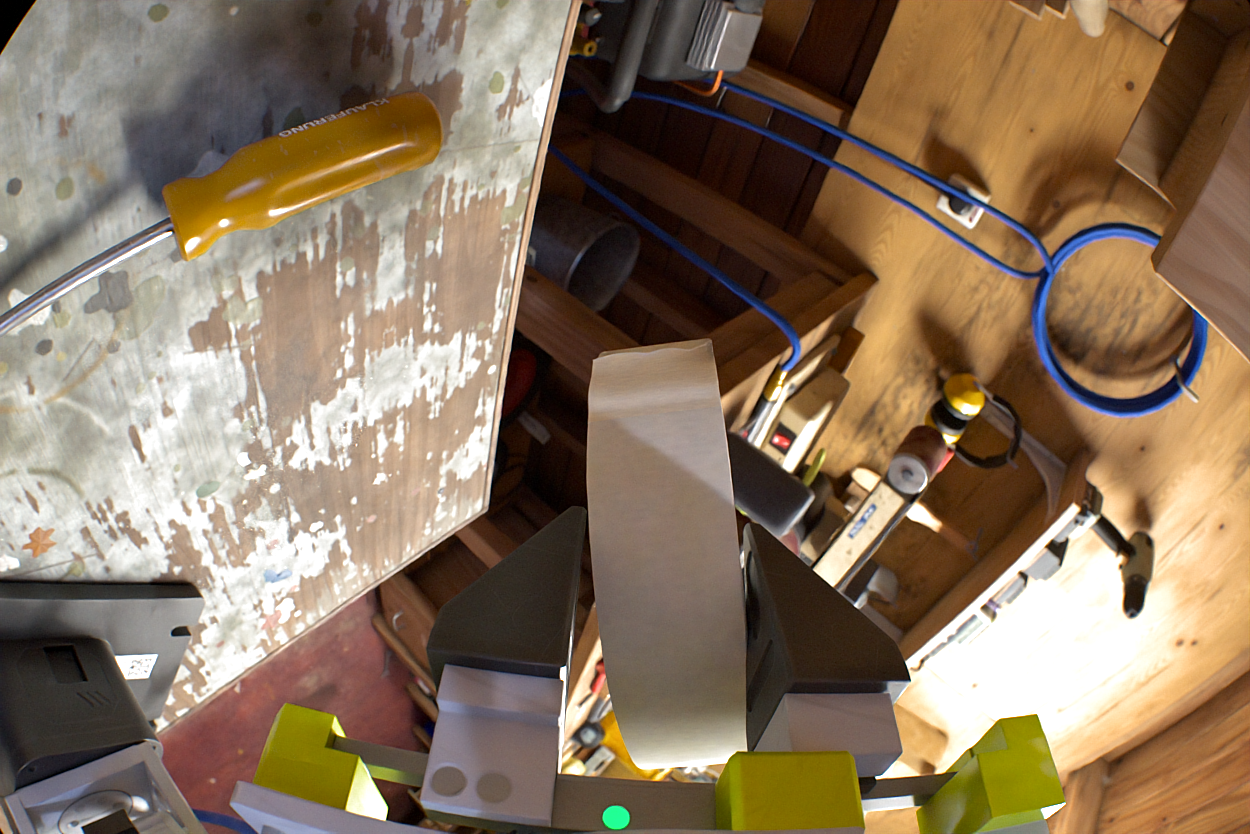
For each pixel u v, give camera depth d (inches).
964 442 46.97
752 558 6.39
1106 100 28.87
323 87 7.01
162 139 5.57
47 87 3.82
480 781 3.97
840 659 4.78
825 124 39.04
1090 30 19.42
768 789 3.77
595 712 68.17
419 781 4.53
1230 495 32.76
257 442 10.04
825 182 44.90
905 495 38.82
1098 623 44.28
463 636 4.58
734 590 6.00
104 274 5.91
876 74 38.25
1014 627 50.30
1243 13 9.52
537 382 65.94
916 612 56.97
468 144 9.83
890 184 41.78
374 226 9.42
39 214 4.63
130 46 4.42
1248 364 28.92
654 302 61.51
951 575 52.76
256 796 3.59
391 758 4.50
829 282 46.11
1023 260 37.94
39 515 6.53
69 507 7.03
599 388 7.17
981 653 53.78
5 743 5.11
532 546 5.89
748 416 38.09
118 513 8.00
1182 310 31.29
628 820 4.00
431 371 12.99
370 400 11.97
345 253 9.28
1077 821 46.69
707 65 34.05
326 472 12.10
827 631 5.12
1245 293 4.73
